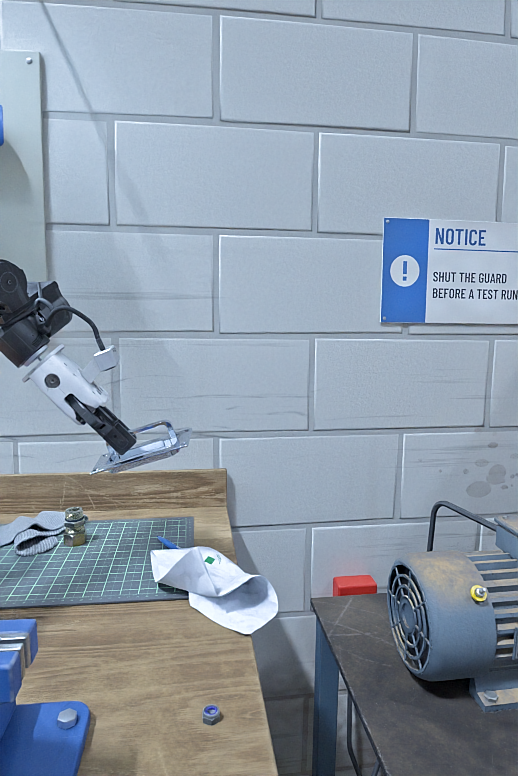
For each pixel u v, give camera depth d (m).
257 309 1.035
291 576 1.118
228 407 1.053
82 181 0.962
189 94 0.968
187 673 0.543
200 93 0.971
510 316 1.106
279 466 1.083
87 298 0.989
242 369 1.047
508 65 1.043
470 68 1.033
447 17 1.014
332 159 1.018
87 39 0.932
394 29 1.005
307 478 1.094
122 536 0.891
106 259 0.985
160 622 0.638
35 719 0.457
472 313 1.094
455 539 1.159
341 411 1.086
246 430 1.064
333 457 1.096
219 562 0.769
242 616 0.650
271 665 1.137
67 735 0.439
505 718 0.682
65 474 1.006
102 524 0.944
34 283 0.699
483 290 1.091
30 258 0.956
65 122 0.945
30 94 0.921
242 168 0.997
